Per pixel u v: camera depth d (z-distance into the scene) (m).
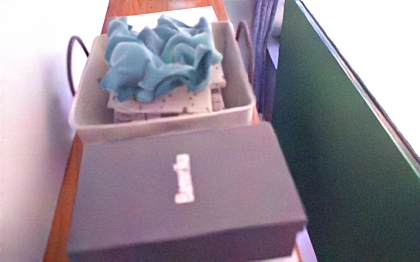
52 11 0.866
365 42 1.734
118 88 0.686
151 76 0.658
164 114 0.741
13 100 0.632
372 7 1.610
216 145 0.571
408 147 0.814
